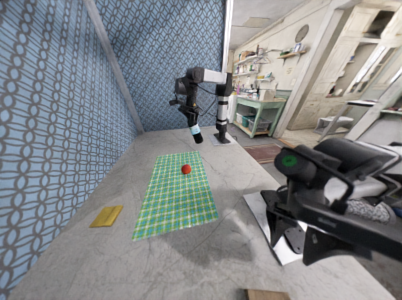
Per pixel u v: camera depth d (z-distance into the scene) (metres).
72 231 0.338
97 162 0.508
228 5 0.663
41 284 0.248
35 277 0.257
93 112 0.521
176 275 0.257
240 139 2.513
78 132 0.436
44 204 0.310
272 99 2.104
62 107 0.389
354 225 0.117
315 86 2.343
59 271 0.265
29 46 0.321
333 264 0.269
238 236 0.321
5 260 0.237
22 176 0.276
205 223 0.352
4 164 0.252
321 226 0.130
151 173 0.555
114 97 0.702
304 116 2.781
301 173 0.177
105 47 0.654
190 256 0.285
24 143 0.287
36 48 0.337
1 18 0.275
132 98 0.866
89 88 0.516
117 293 0.236
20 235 0.261
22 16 0.315
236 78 4.055
